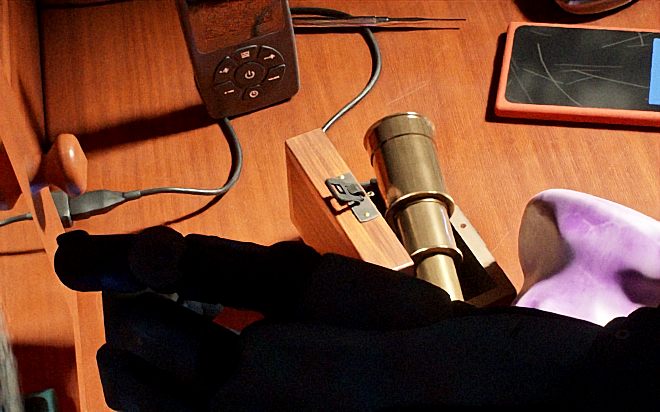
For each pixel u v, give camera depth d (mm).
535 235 798
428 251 806
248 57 926
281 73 943
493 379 343
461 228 845
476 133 930
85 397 845
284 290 362
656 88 923
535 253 798
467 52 972
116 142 959
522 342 347
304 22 994
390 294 356
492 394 343
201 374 359
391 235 772
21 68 931
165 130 960
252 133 950
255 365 352
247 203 917
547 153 914
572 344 348
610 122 919
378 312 354
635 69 934
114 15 1030
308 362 350
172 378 380
